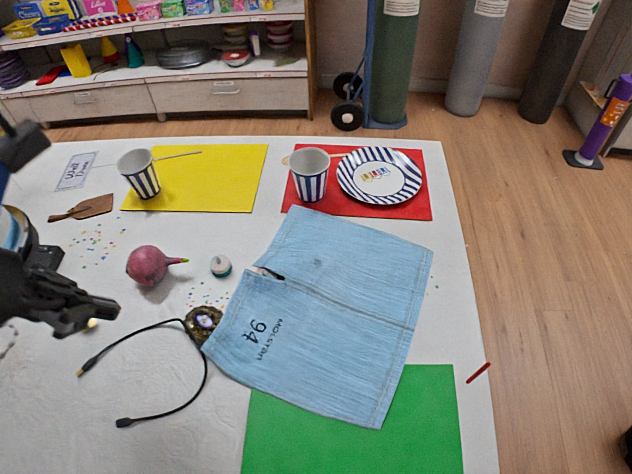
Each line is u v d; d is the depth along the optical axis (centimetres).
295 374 51.4
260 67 194.5
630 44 161.9
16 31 180.6
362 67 229.0
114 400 49.3
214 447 45.7
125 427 46.9
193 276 62.8
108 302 38.2
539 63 189.9
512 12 188.0
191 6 173.2
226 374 52.2
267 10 174.2
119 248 67.0
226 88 201.7
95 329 56.5
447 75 227.6
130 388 50.5
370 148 80.2
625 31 164.7
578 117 215.5
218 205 72.6
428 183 75.8
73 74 203.0
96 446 44.9
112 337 55.6
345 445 45.4
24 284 29.8
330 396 49.3
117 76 200.1
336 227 68.6
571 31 165.1
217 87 201.3
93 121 228.8
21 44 181.2
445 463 43.3
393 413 47.8
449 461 43.4
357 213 70.4
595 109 196.5
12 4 191.6
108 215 72.5
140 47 219.2
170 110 215.0
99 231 69.7
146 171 68.5
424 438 45.5
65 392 49.6
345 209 71.1
